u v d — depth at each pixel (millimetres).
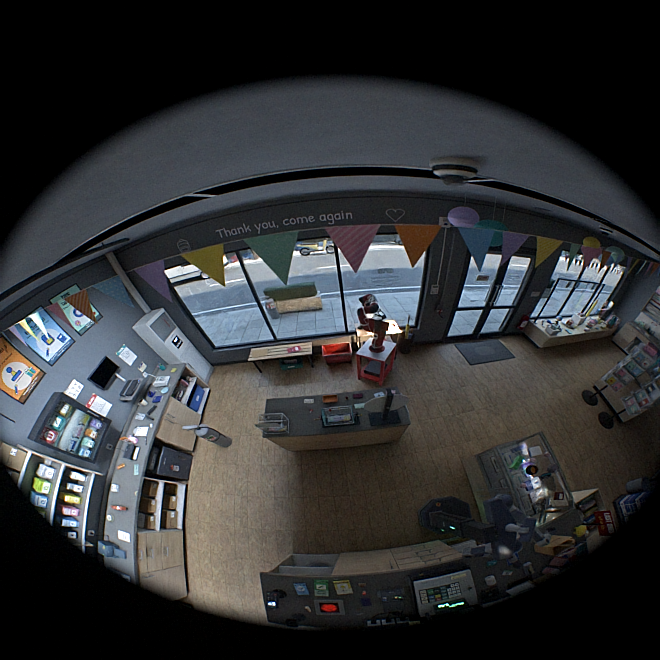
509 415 2461
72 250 508
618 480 1065
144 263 1993
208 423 2815
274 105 90
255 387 3349
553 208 908
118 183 182
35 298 821
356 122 164
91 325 1555
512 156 215
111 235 678
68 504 587
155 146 113
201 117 80
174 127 83
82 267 1316
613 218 417
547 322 3390
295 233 539
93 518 719
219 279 646
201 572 941
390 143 272
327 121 158
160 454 1834
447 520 1091
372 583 648
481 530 677
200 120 87
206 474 2145
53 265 489
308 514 1751
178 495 1764
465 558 709
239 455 2397
